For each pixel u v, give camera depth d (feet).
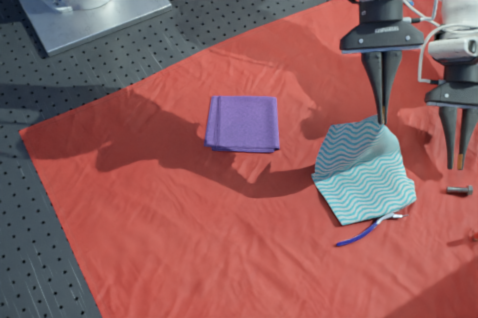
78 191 2.928
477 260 2.778
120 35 3.557
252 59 3.472
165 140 3.121
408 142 3.160
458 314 2.626
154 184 2.964
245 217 2.873
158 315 2.584
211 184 2.974
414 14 3.735
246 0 3.768
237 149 3.088
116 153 3.064
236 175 3.009
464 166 3.082
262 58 3.479
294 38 3.582
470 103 2.920
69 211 2.863
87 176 2.979
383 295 2.666
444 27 2.869
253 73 3.410
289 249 2.782
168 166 3.028
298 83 3.375
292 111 3.258
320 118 3.236
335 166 2.796
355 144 2.683
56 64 3.408
